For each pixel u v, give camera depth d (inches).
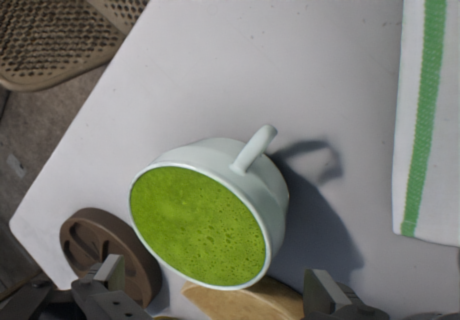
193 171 9.73
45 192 20.44
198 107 11.74
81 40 25.54
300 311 12.13
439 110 7.29
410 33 7.03
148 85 12.58
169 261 12.11
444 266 9.37
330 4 8.33
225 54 10.39
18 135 74.91
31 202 22.06
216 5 9.92
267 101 10.26
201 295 14.21
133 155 14.65
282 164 10.85
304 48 9.07
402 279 10.20
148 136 13.67
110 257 7.68
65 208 19.89
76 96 58.37
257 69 10.02
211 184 9.54
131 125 13.95
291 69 9.48
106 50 25.42
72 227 18.76
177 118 12.46
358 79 8.66
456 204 7.87
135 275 16.96
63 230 19.20
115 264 7.30
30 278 97.66
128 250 16.30
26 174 80.37
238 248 9.97
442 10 6.57
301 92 9.59
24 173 80.67
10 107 71.93
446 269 9.37
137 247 16.46
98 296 5.45
